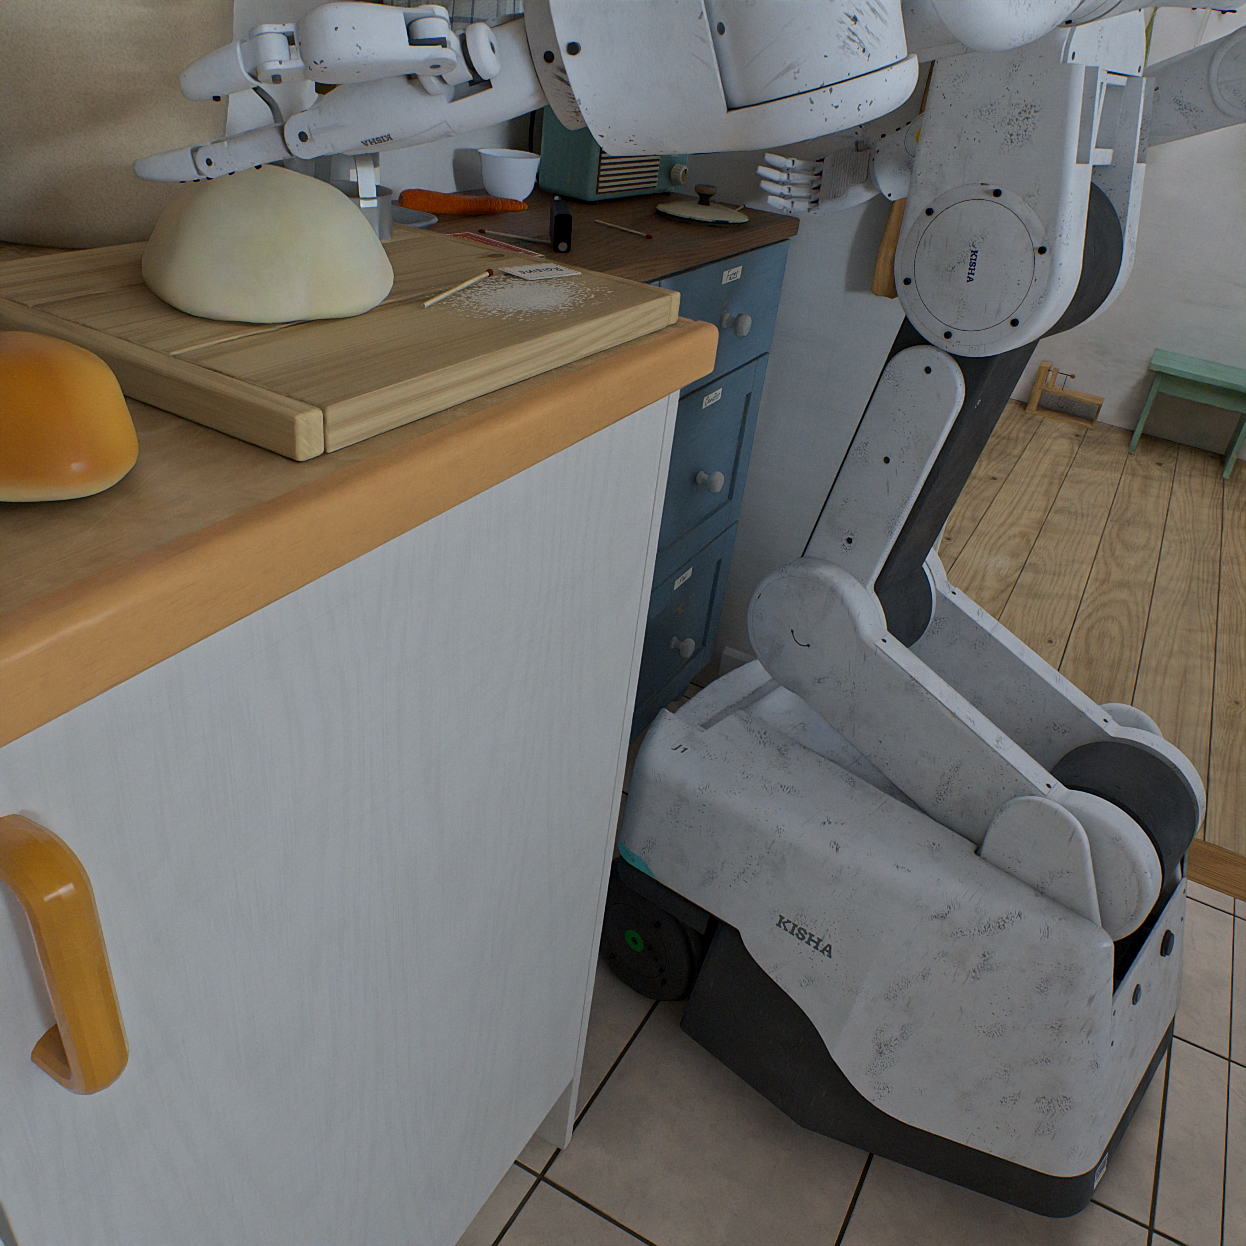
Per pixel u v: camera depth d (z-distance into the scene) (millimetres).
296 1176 575
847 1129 1084
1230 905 1564
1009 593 2398
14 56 567
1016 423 3528
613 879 1244
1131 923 972
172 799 385
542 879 764
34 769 324
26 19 557
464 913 659
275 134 387
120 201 637
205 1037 454
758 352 1509
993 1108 1020
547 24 357
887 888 997
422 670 514
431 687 527
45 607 295
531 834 715
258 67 325
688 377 636
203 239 459
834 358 1543
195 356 435
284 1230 584
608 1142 1125
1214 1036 1341
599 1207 1061
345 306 490
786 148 1450
